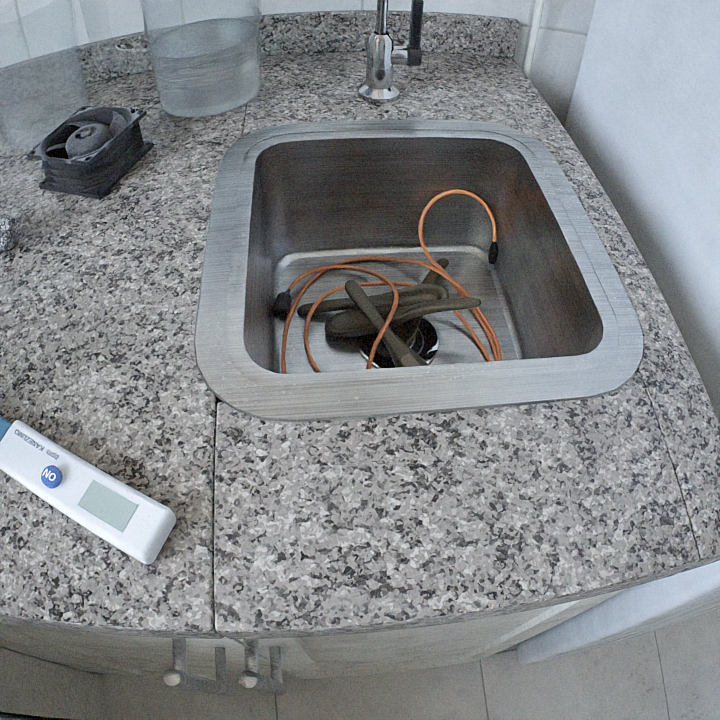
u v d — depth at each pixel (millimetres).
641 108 459
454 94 503
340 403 299
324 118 467
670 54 387
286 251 538
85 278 351
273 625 233
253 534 258
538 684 938
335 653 579
